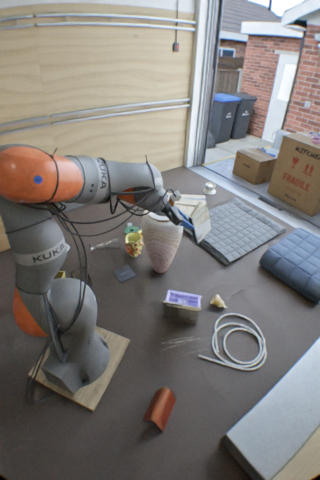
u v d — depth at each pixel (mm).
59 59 1442
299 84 3482
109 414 831
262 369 967
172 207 947
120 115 1888
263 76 5593
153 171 791
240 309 1200
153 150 2246
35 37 1297
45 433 765
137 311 1181
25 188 483
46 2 1215
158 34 1695
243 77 6038
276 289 1300
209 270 1402
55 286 710
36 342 1036
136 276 1355
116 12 1459
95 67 1592
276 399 787
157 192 847
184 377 944
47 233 596
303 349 1030
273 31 4815
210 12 1750
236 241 1579
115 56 1623
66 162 553
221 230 1669
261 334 1085
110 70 1659
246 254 1509
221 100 5159
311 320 1147
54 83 1505
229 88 6059
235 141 6034
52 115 1581
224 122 5528
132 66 1728
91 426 796
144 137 2119
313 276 1222
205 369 970
